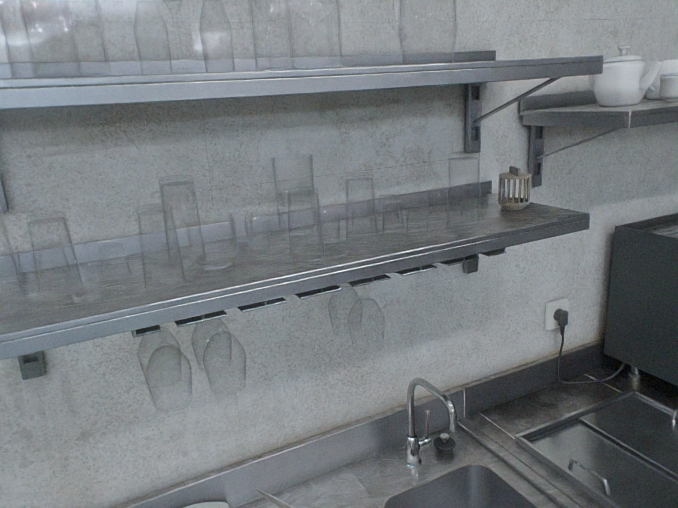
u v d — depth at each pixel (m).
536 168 1.480
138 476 1.189
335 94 1.188
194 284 0.867
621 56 1.296
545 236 1.125
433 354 1.487
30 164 0.967
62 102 0.691
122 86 0.716
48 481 1.107
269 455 1.300
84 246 1.018
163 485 1.220
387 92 1.243
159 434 1.188
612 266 1.663
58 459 1.106
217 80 0.767
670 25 1.596
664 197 1.767
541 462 1.364
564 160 1.537
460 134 1.360
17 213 0.975
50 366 1.058
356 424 1.399
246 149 1.129
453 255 1.029
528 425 1.509
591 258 1.682
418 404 1.472
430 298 1.438
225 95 0.776
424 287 1.420
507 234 1.077
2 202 0.944
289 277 0.886
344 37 1.168
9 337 0.726
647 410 1.529
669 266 1.507
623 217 1.703
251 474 1.286
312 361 1.319
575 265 1.658
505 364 1.622
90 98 0.703
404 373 1.457
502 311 1.566
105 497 1.167
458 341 1.517
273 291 0.880
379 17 1.193
